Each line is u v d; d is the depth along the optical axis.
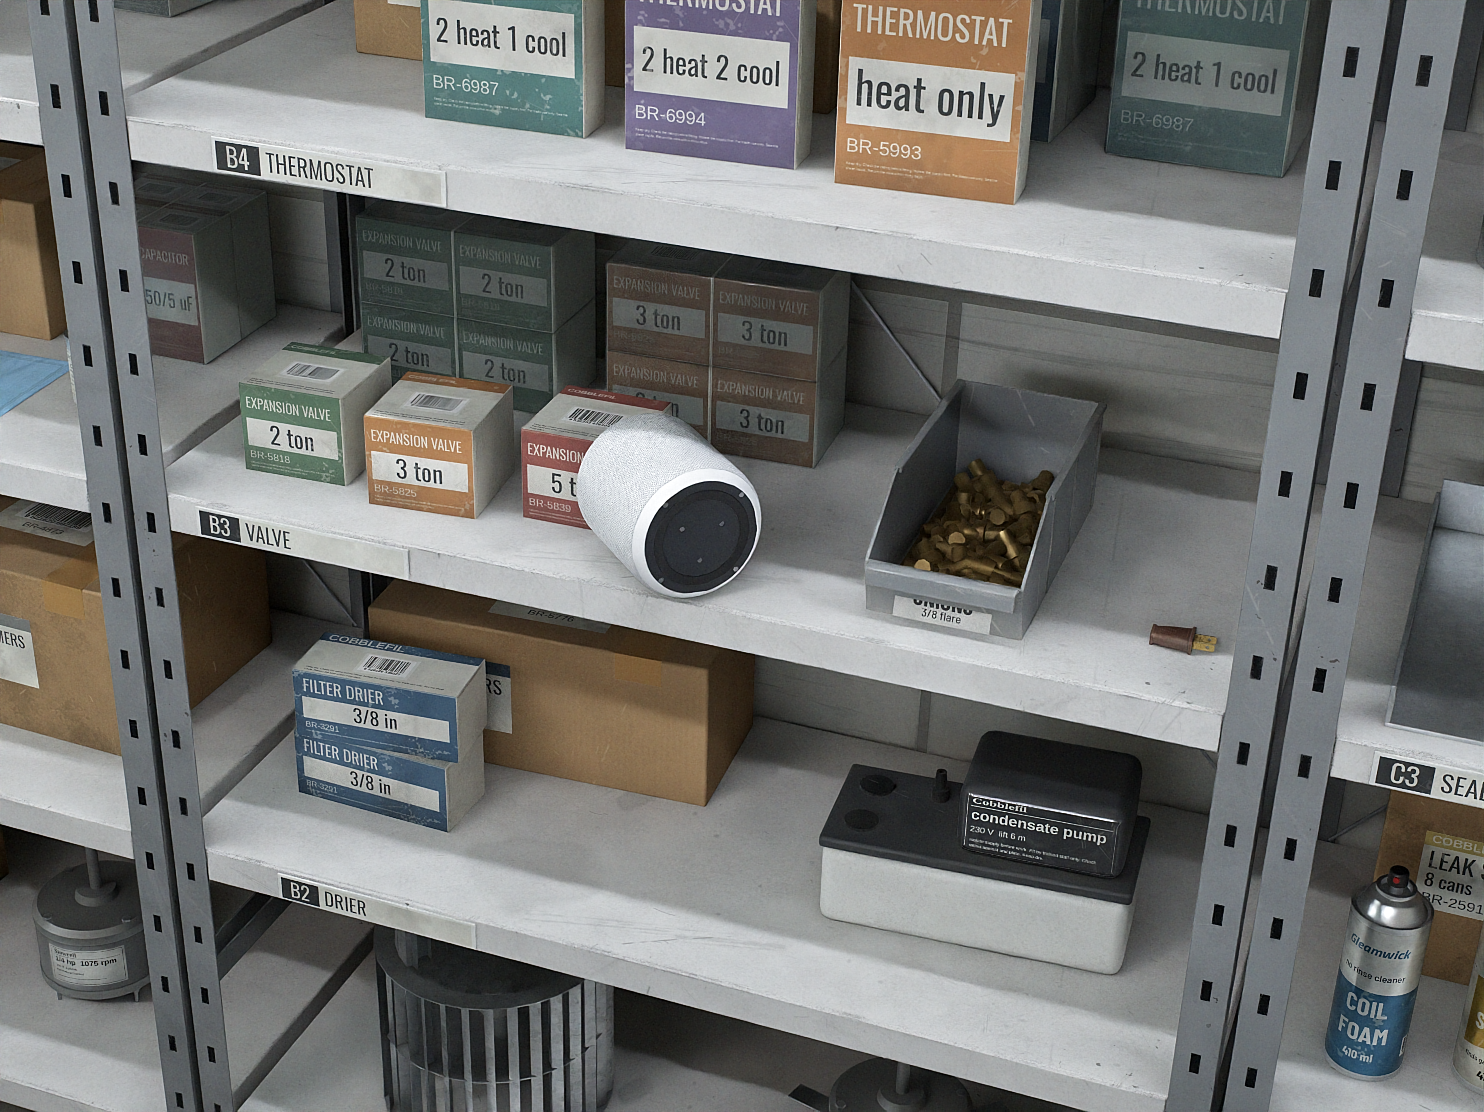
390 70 1.949
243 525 1.958
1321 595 1.628
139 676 2.085
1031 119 1.687
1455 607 1.847
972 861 2.007
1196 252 1.602
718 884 2.130
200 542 2.324
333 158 1.759
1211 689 1.732
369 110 1.848
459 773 2.185
